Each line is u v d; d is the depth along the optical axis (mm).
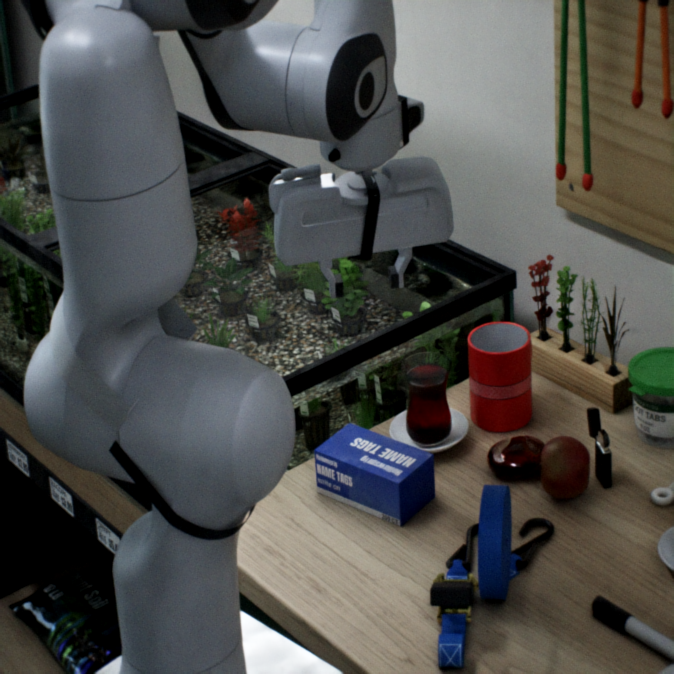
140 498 2364
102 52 1227
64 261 1315
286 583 1842
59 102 1240
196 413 1322
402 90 2421
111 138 1241
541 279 2278
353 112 1639
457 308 2182
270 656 1698
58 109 1243
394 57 1728
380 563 1859
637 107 1953
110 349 1349
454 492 1969
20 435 2710
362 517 1940
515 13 2176
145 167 1258
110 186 1254
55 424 1393
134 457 1357
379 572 1845
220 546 1395
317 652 1778
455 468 2013
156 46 1264
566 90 2052
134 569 1408
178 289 1322
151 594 1407
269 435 1325
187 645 1425
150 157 1258
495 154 2287
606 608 1728
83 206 1265
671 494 1912
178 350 1362
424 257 2393
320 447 1974
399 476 1906
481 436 2071
